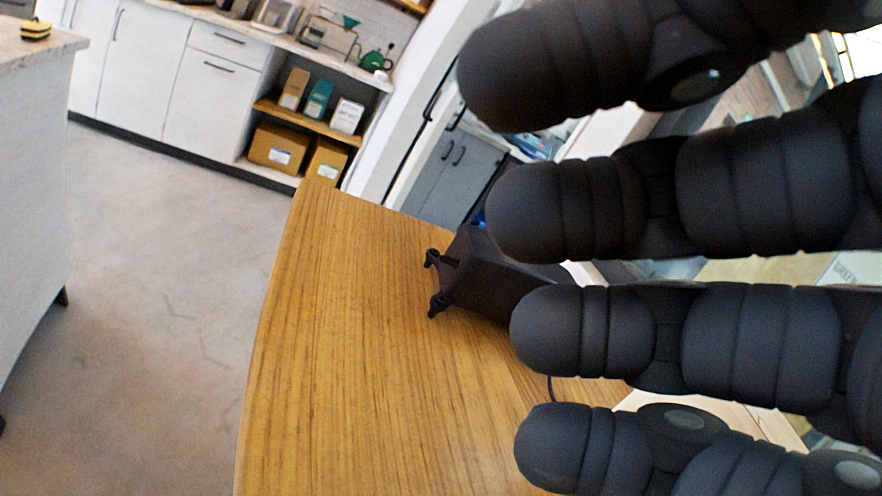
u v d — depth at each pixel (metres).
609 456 0.057
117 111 1.388
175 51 1.360
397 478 0.130
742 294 0.052
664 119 0.388
